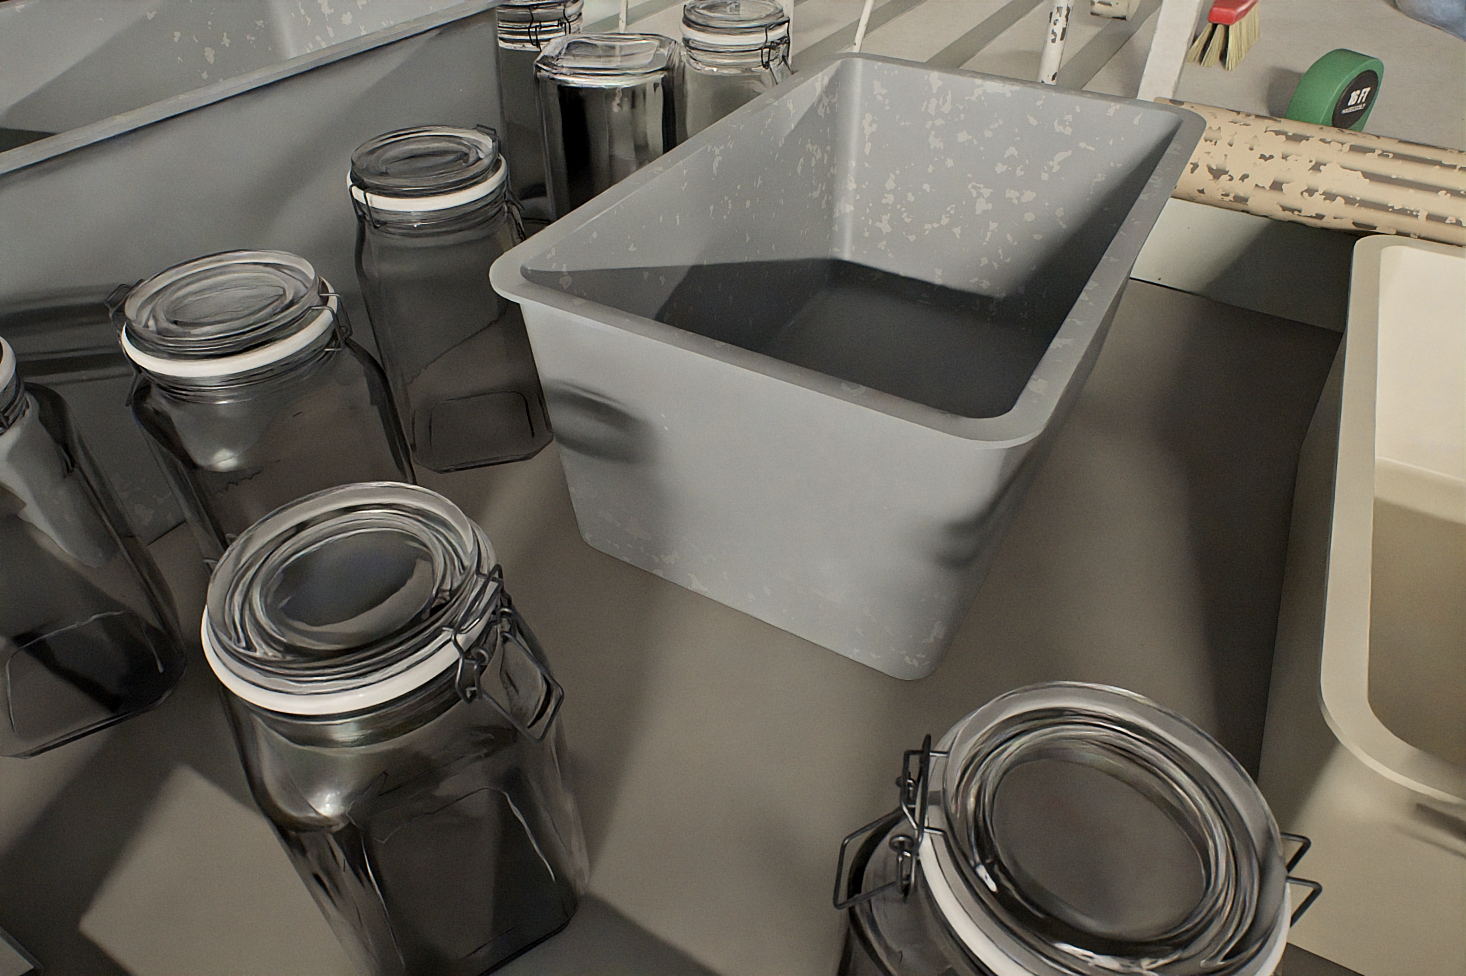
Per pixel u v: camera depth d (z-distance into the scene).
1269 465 0.701
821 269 0.866
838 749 0.518
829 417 0.446
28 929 0.443
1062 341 0.456
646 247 0.612
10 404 0.436
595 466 0.568
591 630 0.581
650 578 0.614
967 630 0.581
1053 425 0.629
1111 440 0.723
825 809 0.491
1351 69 0.814
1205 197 0.726
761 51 0.823
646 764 0.510
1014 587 0.609
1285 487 0.683
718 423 0.488
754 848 0.474
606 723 0.530
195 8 0.784
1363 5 1.205
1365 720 0.341
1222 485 0.684
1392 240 0.625
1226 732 0.526
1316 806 0.380
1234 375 0.790
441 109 0.701
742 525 0.532
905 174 0.813
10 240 0.491
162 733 0.524
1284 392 0.772
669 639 0.576
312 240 0.649
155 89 0.778
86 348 0.546
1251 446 0.718
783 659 0.564
